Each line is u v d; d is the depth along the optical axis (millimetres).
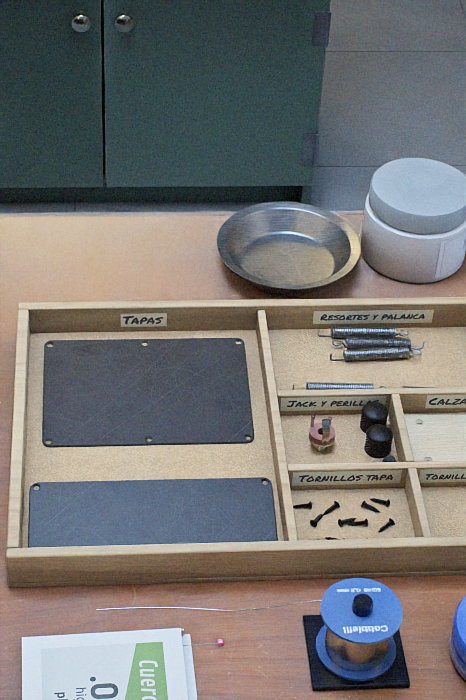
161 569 972
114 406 1087
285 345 1154
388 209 1194
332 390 1089
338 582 934
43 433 1067
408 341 1151
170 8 2303
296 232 1265
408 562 985
